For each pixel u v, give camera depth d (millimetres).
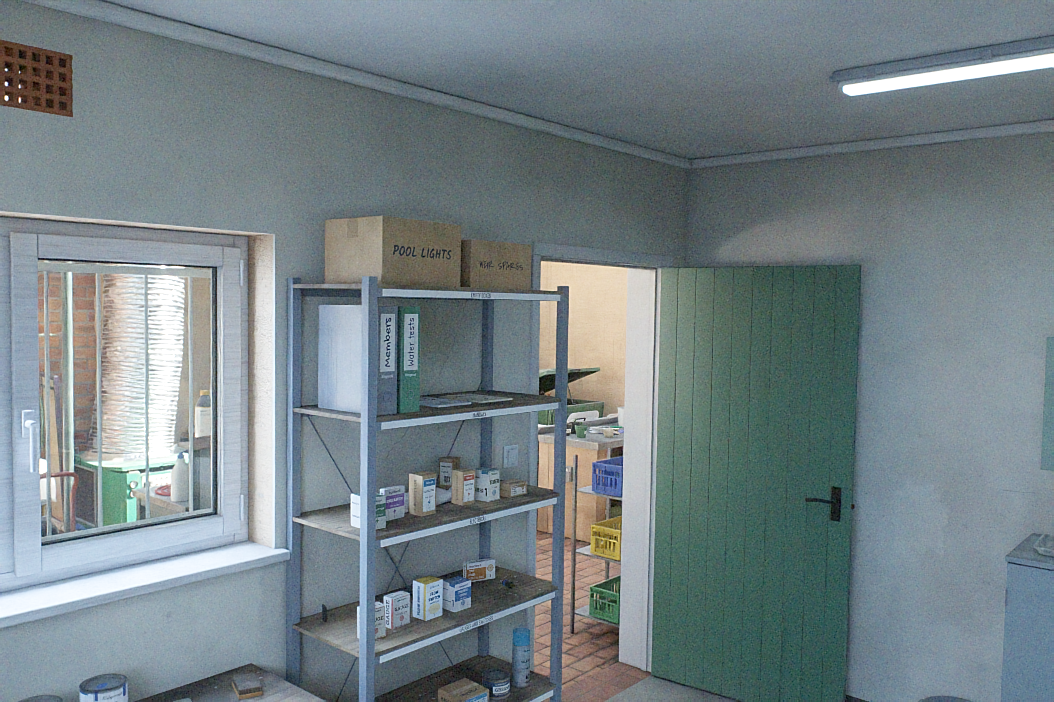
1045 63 2368
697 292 4159
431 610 2783
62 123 2172
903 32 2349
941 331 3660
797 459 3900
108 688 2138
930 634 3721
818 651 3871
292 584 2709
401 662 3112
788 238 4091
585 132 3716
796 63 2662
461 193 3232
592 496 6829
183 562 2540
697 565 4203
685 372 4209
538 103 3243
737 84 2922
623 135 3814
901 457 3781
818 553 3857
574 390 11066
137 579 2377
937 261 3663
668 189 4304
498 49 2571
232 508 2715
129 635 2360
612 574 6050
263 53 2542
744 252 4240
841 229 3926
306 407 2695
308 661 2808
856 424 3906
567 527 7002
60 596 2229
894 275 3779
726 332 4079
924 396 3712
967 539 3615
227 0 2189
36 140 2129
